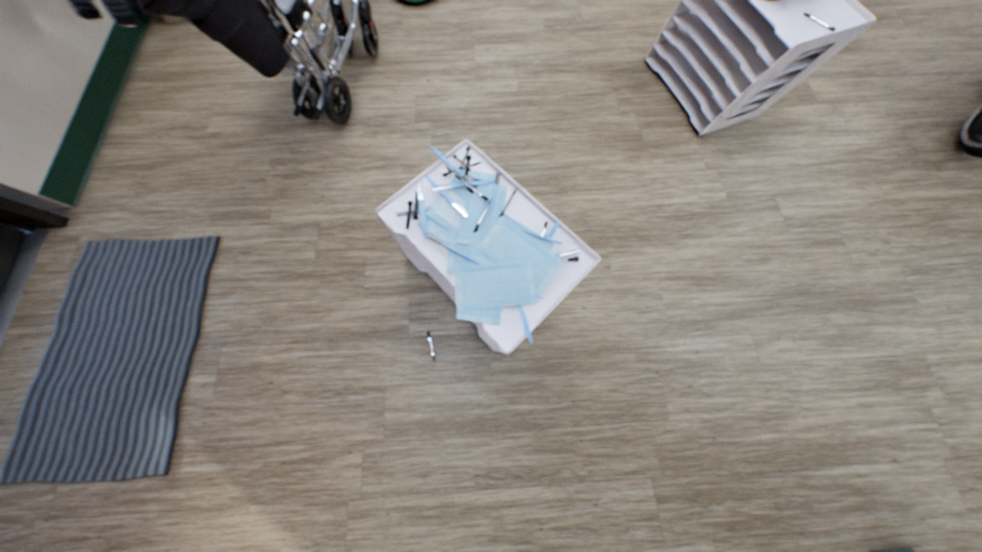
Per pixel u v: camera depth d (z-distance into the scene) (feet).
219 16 2.371
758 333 3.351
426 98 4.393
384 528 2.801
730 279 3.544
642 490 2.893
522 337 2.047
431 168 2.480
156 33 4.806
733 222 3.774
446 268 2.249
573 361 3.259
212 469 2.947
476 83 4.482
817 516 2.829
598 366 3.243
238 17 2.491
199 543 2.766
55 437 3.016
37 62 3.582
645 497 2.876
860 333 3.351
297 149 4.116
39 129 3.568
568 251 2.236
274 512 2.839
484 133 4.198
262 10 2.693
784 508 2.848
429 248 2.299
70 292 3.462
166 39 4.765
